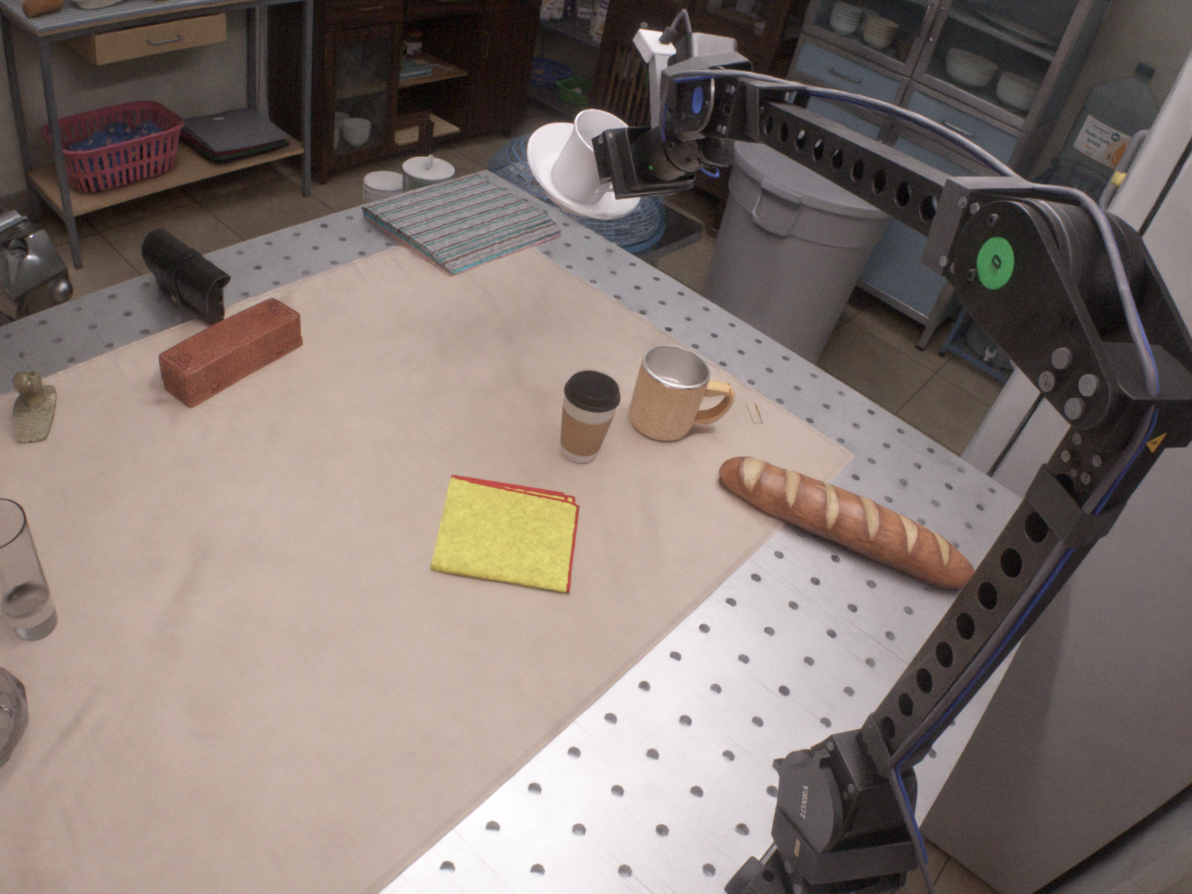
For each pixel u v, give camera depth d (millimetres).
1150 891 1211
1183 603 1087
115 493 834
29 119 2490
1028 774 1393
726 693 811
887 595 951
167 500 844
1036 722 1340
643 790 718
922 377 3043
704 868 685
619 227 2401
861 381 2933
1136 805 1263
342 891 600
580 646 819
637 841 681
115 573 764
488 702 753
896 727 517
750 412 1158
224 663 723
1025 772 1396
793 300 2564
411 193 1392
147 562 782
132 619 732
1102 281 377
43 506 800
